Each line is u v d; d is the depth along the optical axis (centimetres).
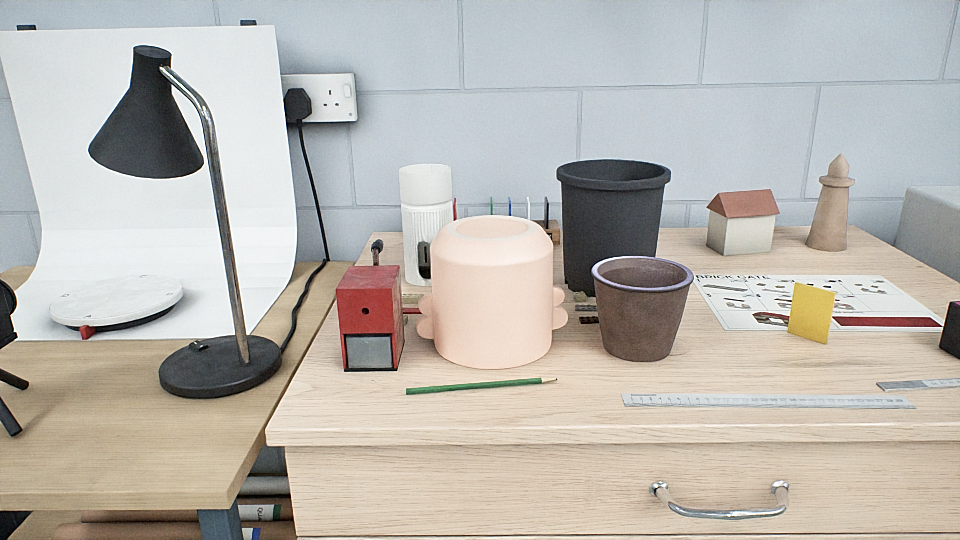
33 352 100.2
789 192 134.6
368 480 72.3
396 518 74.0
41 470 73.0
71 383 91.1
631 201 93.0
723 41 124.9
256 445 78.1
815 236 118.8
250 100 123.0
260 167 127.3
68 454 75.7
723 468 71.1
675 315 78.5
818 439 68.3
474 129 131.2
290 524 126.2
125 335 104.6
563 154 132.6
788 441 68.5
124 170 81.5
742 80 127.3
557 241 123.7
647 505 72.9
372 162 133.7
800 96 128.1
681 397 72.9
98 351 100.0
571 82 127.8
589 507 73.1
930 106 128.4
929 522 73.1
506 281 76.0
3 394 88.6
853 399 71.8
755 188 134.4
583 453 70.7
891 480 71.3
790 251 118.1
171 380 87.4
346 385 77.0
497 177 134.4
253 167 127.3
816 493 72.1
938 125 129.6
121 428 80.5
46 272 128.5
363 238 139.2
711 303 97.0
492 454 70.9
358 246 139.8
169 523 127.4
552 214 136.8
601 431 68.4
